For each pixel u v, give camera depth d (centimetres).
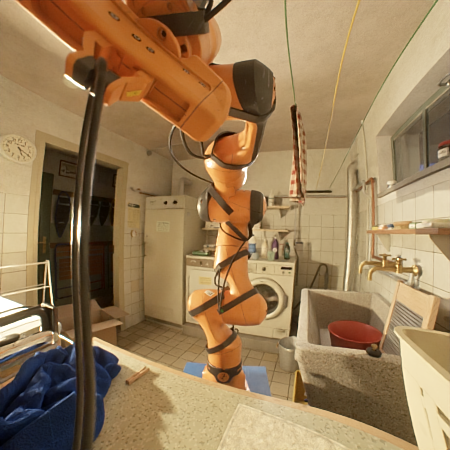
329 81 128.7
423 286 83.3
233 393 44.2
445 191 71.5
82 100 154.4
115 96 13.9
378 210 146.1
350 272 201.6
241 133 47.4
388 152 141.0
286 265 209.7
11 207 133.8
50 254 268.5
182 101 17.9
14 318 51.1
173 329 253.5
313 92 143.2
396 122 121.9
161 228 262.2
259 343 209.3
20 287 139.2
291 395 140.4
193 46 21.1
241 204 63.4
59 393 35.8
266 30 94.8
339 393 66.4
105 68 9.9
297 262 258.6
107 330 193.9
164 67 16.3
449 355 26.3
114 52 14.8
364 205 185.4
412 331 28.0
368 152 165.5
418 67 88.8
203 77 20.1
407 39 96.4
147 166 278.4
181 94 16.7
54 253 269.4
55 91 141.4
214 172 54.0
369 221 156.2
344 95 141.6
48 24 13.9
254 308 60.8
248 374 76.8
